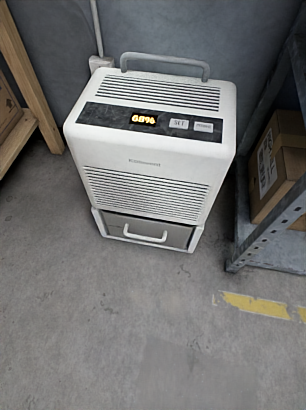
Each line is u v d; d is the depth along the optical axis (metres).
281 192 0.612
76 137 0.451
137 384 0.649
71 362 0.675
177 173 0.481
